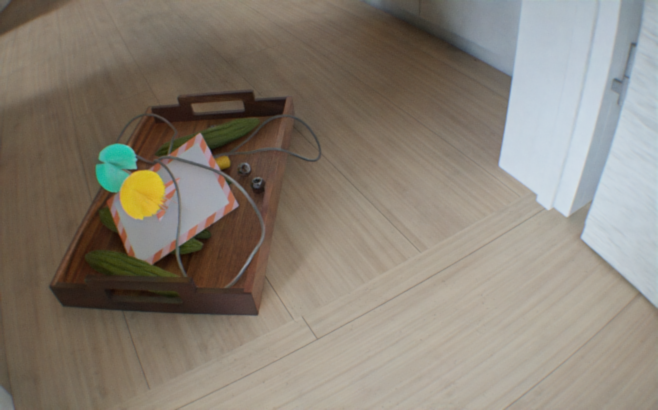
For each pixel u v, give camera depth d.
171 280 0.566
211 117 0.928
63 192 0.821
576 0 0.506
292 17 1.319
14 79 1.268
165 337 0.582
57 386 0.530
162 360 0.557
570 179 0.638
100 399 0.518
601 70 0.519
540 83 0.618
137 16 1.499
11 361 0.556
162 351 0.566
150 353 0.565
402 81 0.995
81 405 0.511
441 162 0.789
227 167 0.805
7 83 1.256
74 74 1.211
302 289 0.623
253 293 0.579
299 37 1.208
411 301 0.594
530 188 0.721
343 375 0.527
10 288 0.656
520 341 0.534
